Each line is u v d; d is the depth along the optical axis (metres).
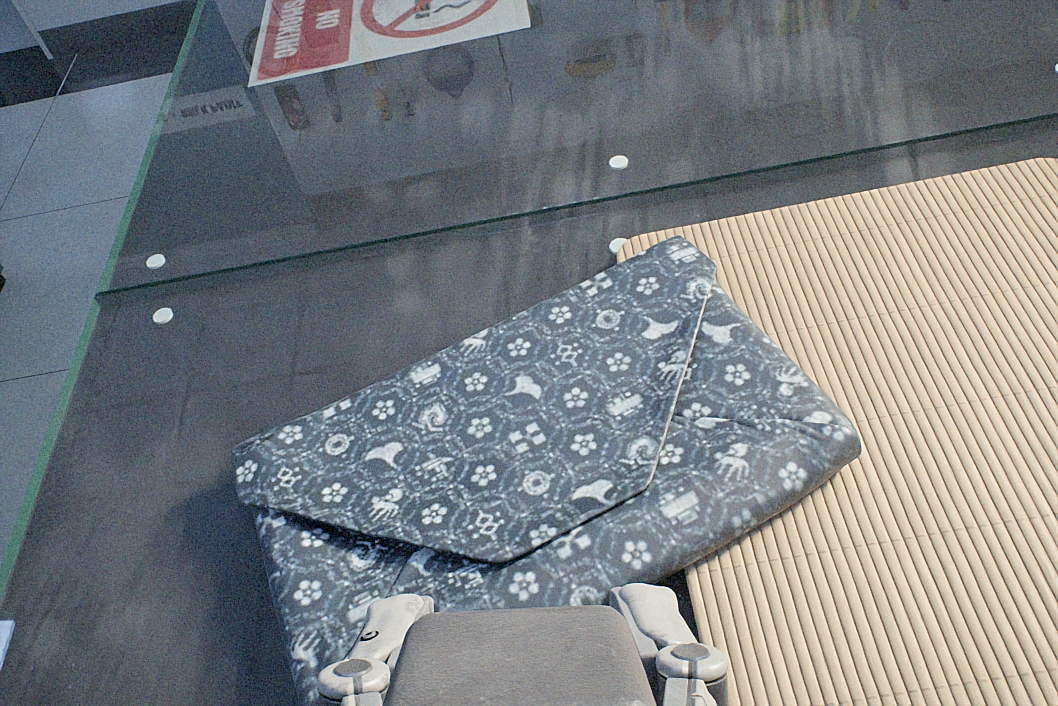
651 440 0.371
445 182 0.559
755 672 0.321
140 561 0.414
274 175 0.595
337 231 0.546
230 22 0.749
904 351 0.400
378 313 0.493
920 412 0.378
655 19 0.639
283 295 0.516
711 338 0.405
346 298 0.506
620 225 0.506
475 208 0.537
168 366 0.495
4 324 2.176
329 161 0.595
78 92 2.870
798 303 0.428
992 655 0.311
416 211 0.545
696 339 0.408
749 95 0.563
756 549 0.351
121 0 2.929
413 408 0.412
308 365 0.477
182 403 0.475
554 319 0.431
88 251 2.310
